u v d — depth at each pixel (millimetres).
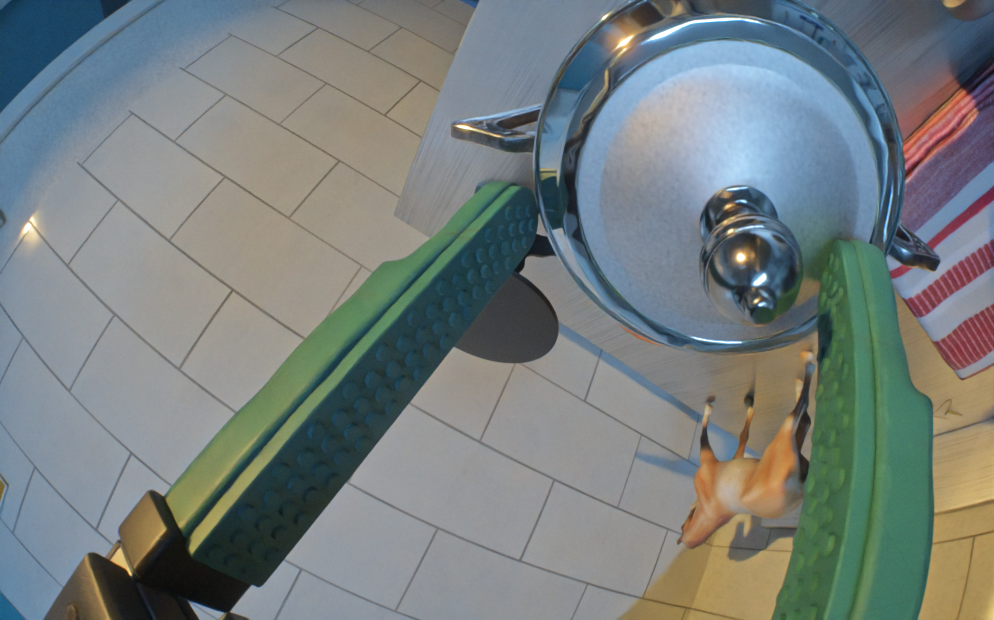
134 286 333
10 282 261
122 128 372
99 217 334
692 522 321
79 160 337
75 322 293
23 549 178
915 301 153
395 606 325
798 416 236
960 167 89
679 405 527
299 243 418
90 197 334
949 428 210
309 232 426
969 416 182
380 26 579
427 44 598
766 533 401
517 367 460
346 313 71
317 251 423
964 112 71
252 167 425
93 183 339
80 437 262
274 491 52
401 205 350
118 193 351
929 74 81
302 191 439
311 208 436
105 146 357
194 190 390
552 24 170
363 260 438
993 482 125
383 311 69
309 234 425
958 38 57
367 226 453
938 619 106
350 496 352
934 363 183
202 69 440
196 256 370
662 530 452
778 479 221
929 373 192
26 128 313
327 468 60
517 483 413
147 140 382
